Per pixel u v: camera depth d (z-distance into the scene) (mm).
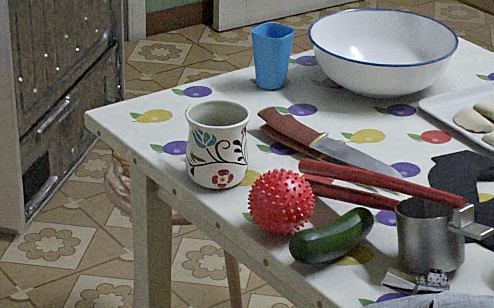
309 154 1645
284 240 1453
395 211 1388
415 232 1356
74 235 2849
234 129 1514
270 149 1676
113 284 2662
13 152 2684
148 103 1806
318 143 1641
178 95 1836
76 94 3015
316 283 1368
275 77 1846
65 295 2617
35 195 2873
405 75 1766
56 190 2964
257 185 1438
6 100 2619
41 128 2830
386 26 1970
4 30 2532
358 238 1421
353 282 1372
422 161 1655
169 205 1768
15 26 2603
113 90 3344
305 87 1877
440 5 4408
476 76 1936
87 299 2605
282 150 1674
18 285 2648
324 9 4334
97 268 2720
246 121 1526
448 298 1245
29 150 2786
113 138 1711
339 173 1484
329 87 1880
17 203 2753
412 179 1606
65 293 2624
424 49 1939
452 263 1368
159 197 1789
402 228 1371
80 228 2879
